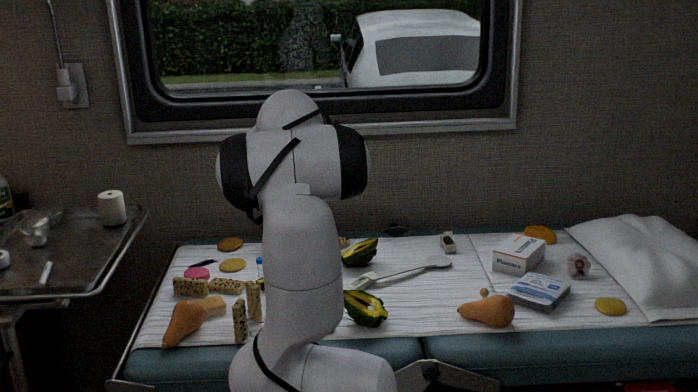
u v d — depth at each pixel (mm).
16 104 1855
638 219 1731
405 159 1935
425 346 1433
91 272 1467
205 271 1677
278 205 905
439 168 1947
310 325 929
